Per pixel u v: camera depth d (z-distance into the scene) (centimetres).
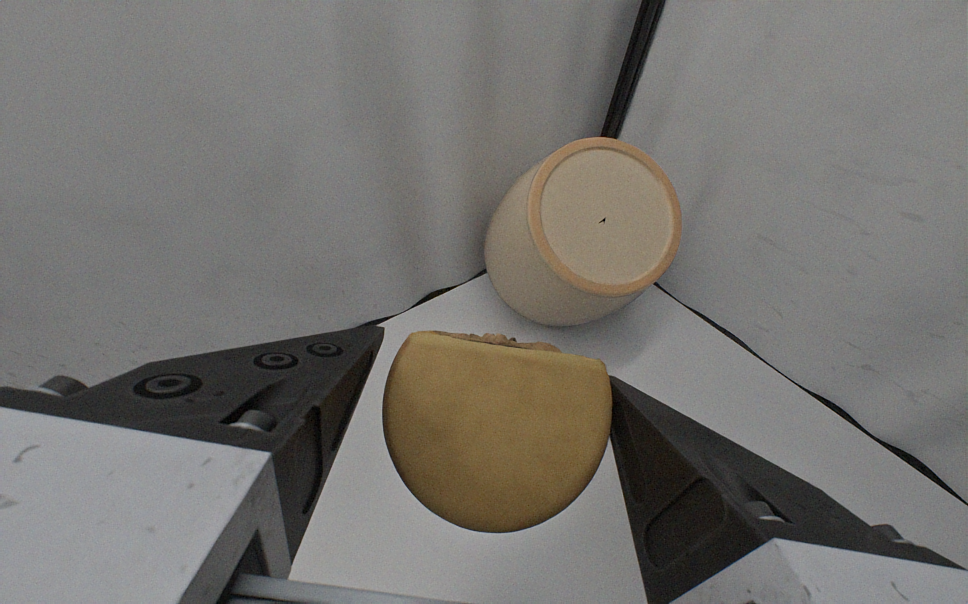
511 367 10.0
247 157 27.7
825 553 5.2
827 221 37.5
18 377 27.5
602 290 32.3
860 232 35.7
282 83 26.0
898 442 40.8
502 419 9.6
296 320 40.6
